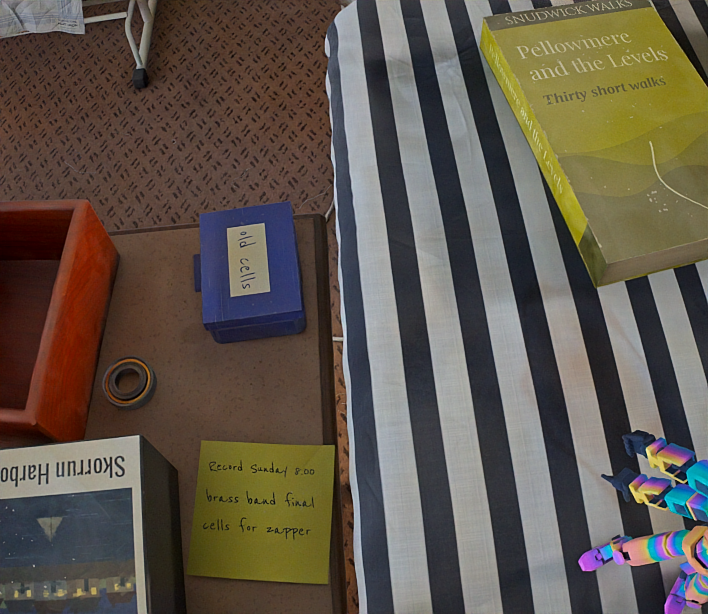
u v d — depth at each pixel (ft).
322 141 4.574
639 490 0.788
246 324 1.287
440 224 1.235
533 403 1.085
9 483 1.031
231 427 1.279
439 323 1.152
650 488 0.773
